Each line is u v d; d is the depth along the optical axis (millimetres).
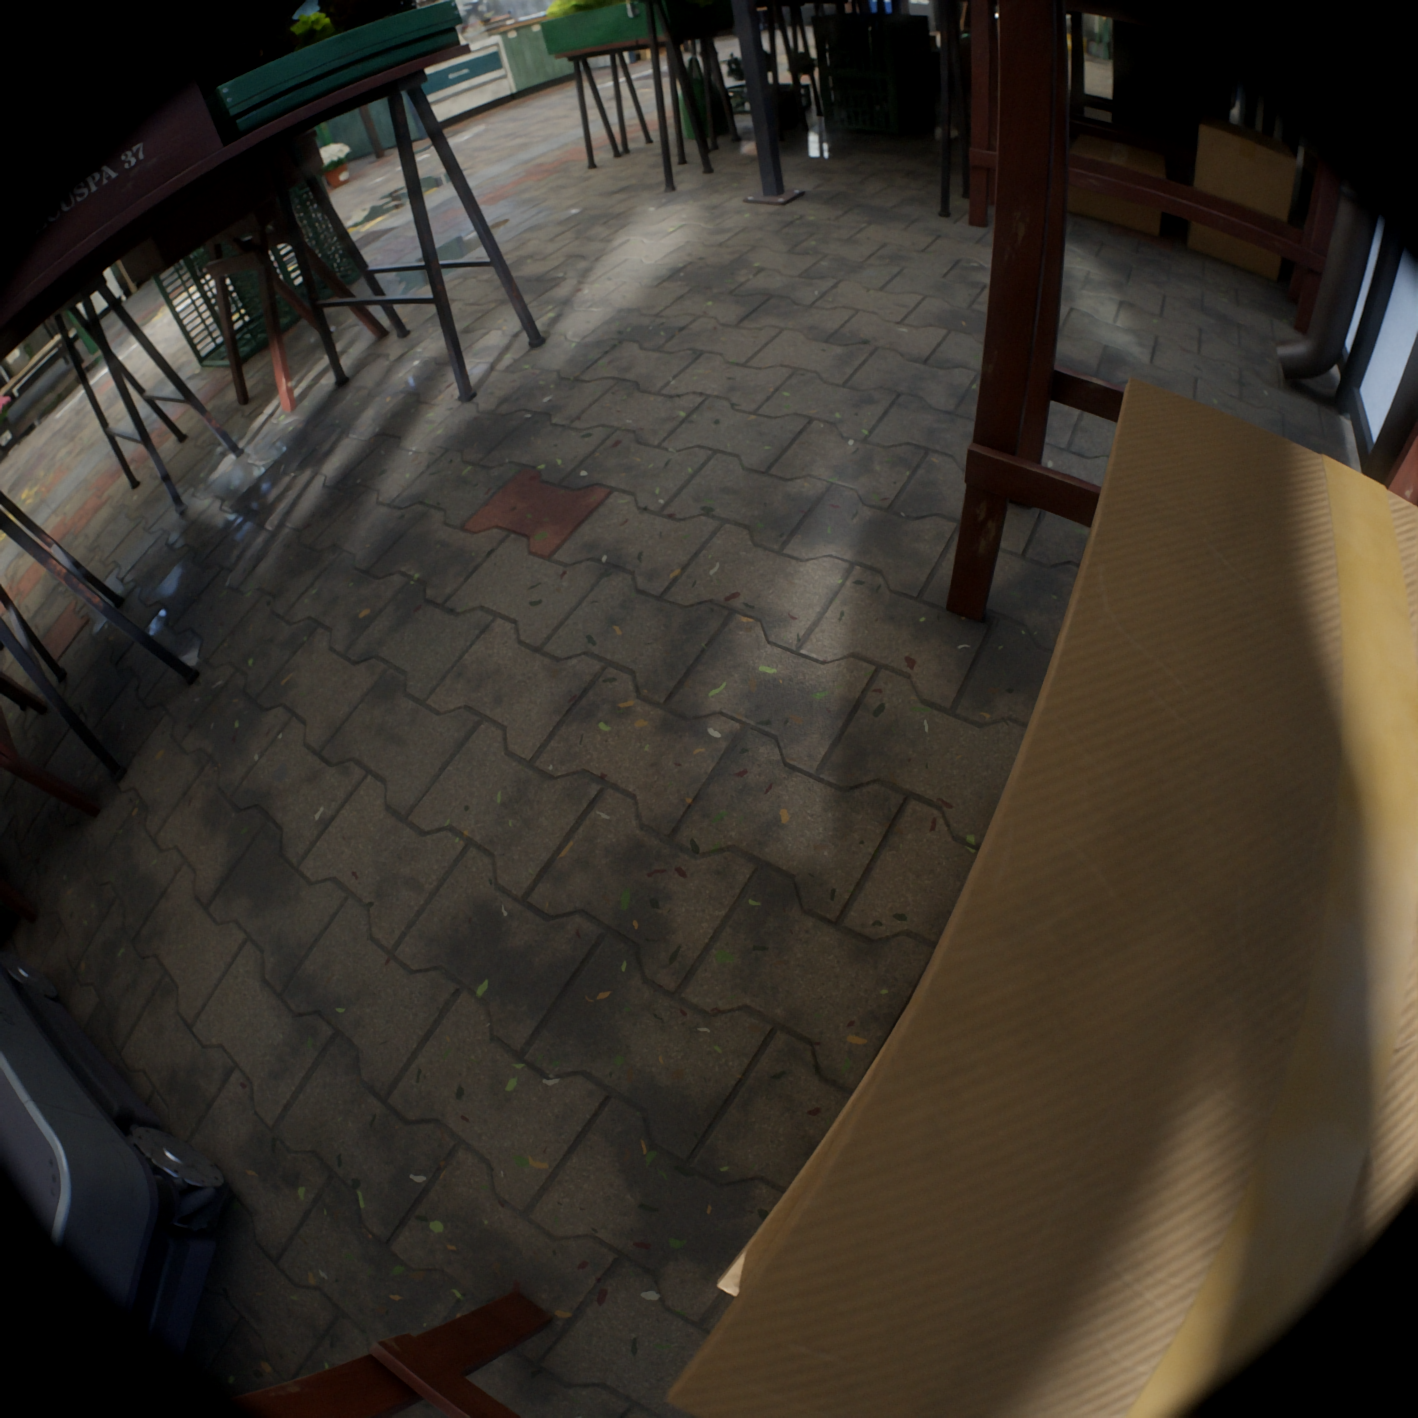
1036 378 777
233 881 844
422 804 865
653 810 819
